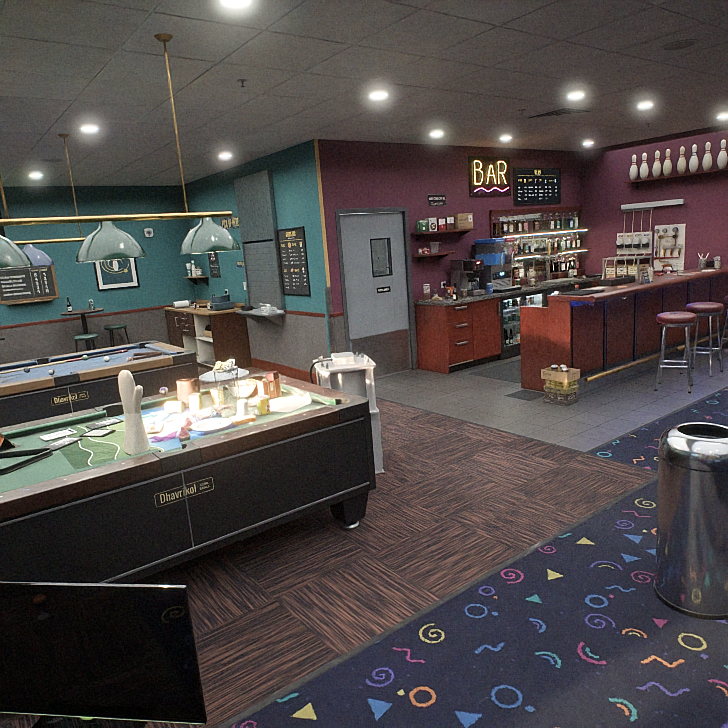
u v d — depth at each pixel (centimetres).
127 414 295.9
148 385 548.7
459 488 409.7
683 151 816.5
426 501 393.5
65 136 537.5
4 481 275.0
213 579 319.2
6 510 240.6
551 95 532.0
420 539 344.6
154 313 991.6
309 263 711.0
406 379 738.9
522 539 335.8
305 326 746.4
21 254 282.3
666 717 208.5
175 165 771.1
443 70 425.0
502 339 799.2
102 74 374.2
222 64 372.8
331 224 683.1
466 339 756.9
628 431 495.6
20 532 246.5
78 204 902.3
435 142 747.3
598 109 614.2
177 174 858.2
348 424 343.6
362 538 351.0
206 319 909.9
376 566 319.6
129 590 207.1
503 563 312.6
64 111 459.5
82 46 323.3
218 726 219.4
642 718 208.9
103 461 291.7
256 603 294.5
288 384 407.2
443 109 555.7
